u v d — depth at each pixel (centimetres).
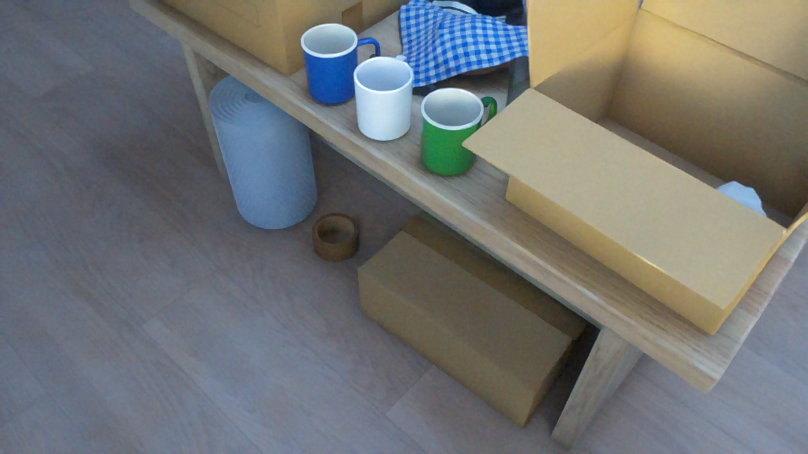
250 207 135.5
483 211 84.3
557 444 109.9
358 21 108.4
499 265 116.5
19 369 118.0
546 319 109.1
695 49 80.1
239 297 128.8
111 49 183.2
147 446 109.0
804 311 127.9
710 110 83.2
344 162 154.2
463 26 100.0
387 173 91.8
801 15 71.6
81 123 162.4
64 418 112.0
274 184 129.1
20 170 151.4
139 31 189.2
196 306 127.3
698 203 60.4
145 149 156.4
